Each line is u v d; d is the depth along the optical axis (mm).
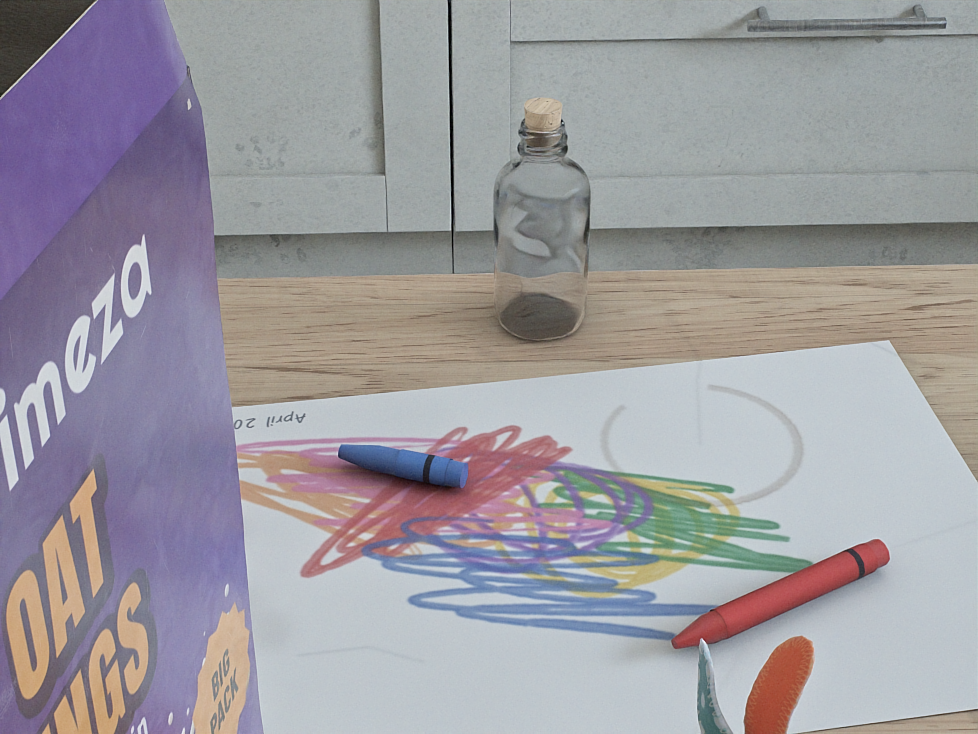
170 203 389
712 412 740
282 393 754
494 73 1947
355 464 707
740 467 711
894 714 602
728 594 651
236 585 465
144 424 389
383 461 700
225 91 1958
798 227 2137
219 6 1904
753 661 623
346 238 2127
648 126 1996
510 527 682
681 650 628
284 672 620
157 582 409
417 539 677
